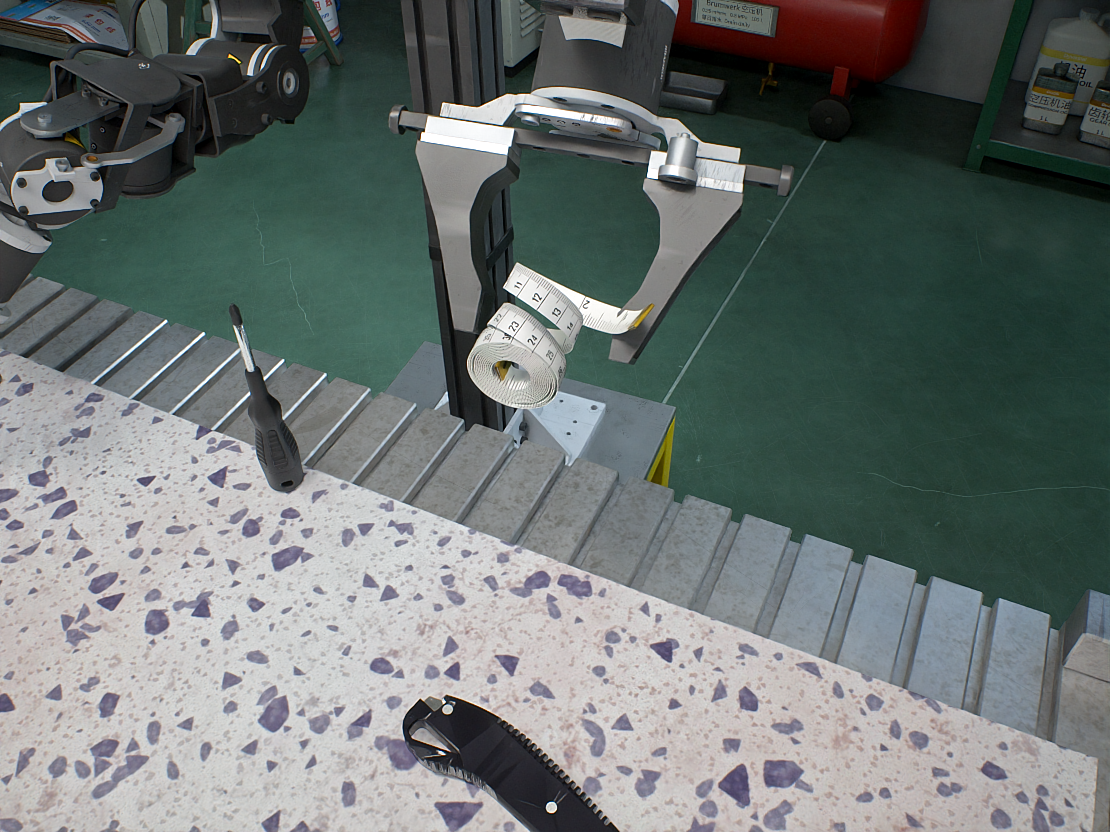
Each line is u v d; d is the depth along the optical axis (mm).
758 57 2703
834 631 583
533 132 408
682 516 636
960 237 2315
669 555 613
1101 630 524
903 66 2568
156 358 762
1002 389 1912
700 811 488
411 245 2310
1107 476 1735
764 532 625
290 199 2475
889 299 2134
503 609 581
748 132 2713
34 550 617
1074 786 493
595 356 2000
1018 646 559
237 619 577
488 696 538
